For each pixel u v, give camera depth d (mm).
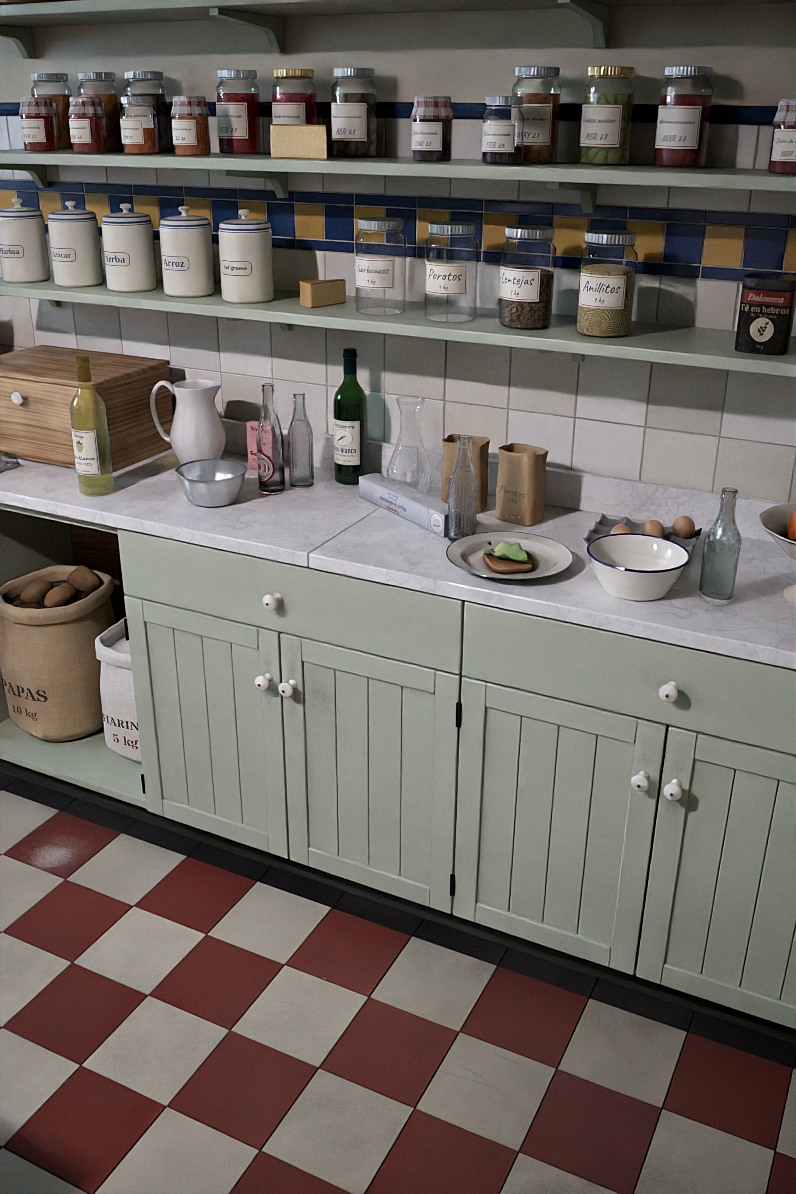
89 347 2772
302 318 2158
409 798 2187
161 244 2313
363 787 2233
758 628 1773
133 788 2638
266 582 2139
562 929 2133
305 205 2351
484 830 2130
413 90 2159
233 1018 2113
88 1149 1837
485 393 2324
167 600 2279
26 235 2481
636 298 2106
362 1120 1899
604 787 1966
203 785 2452
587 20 1966
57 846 2601
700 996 2033
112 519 2251
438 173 1924
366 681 2126
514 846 2111
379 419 2465
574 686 1908
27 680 2732
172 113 2151
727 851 1899
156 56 2388
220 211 2452
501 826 2107
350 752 2213
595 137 1919
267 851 2426
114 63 2442
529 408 2291
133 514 2244
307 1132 1875
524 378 2271
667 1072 2000
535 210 2131
